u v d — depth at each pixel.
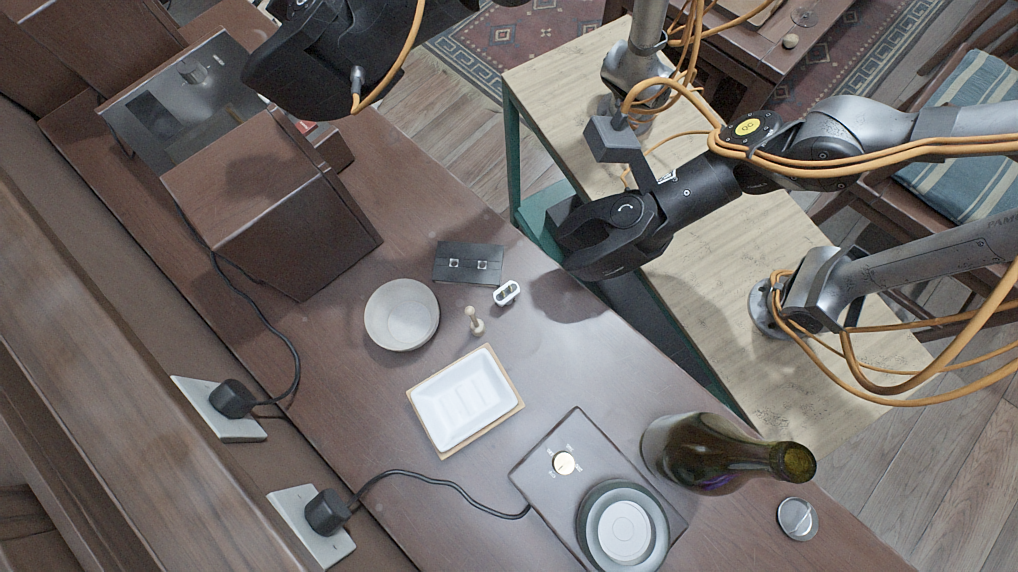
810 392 0.689
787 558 0.551
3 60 0.735
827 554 0.552
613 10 1.452
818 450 0.662
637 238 0.508
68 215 0.592
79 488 0.325
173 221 0.705
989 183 1.052
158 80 0.697
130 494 0.340
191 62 0.682
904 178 1.070
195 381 0.479
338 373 0.627
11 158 0.594
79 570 0.292
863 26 1.806
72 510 0.307
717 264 0.757
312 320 0.652
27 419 0.337
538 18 1.831
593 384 0.620
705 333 0.719
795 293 0.621
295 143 0.509
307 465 0.558
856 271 0.550
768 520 0.564
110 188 0.724
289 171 0.496
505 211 1.554
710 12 1.274
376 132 0.756
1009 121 0.331
